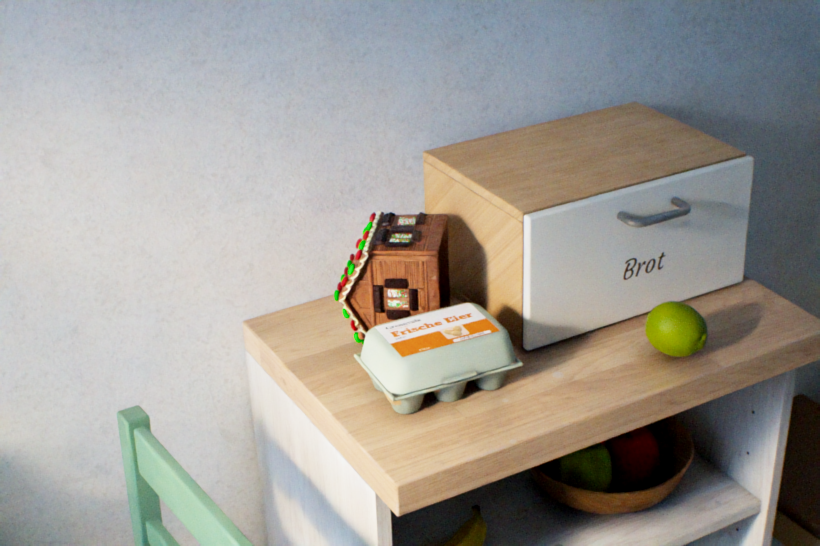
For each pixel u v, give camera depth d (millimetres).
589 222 1423
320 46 1464
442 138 1599
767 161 1875
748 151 1848
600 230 1436
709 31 1710
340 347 1514
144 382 1569
